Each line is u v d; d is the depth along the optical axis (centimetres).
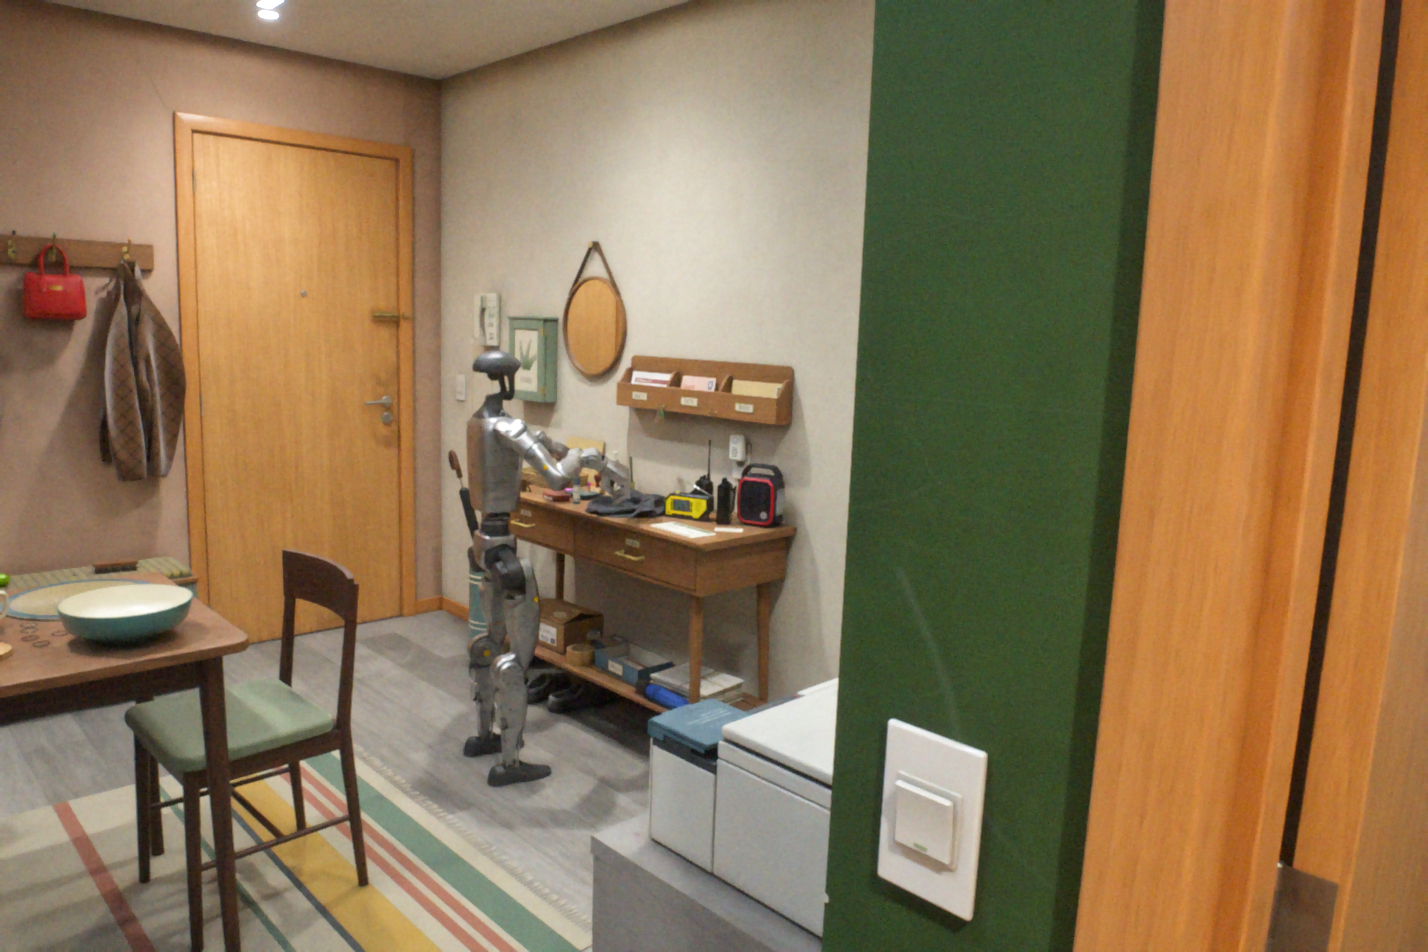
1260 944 58.2
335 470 434.3
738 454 320.4
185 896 234.7
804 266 299.6
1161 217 49.8
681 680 316.0
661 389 339.7
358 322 432.7
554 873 253.1
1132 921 53.7
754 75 308.0
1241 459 48.2
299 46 388.1
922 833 63.9
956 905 63.1
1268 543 53.0
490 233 423.9
